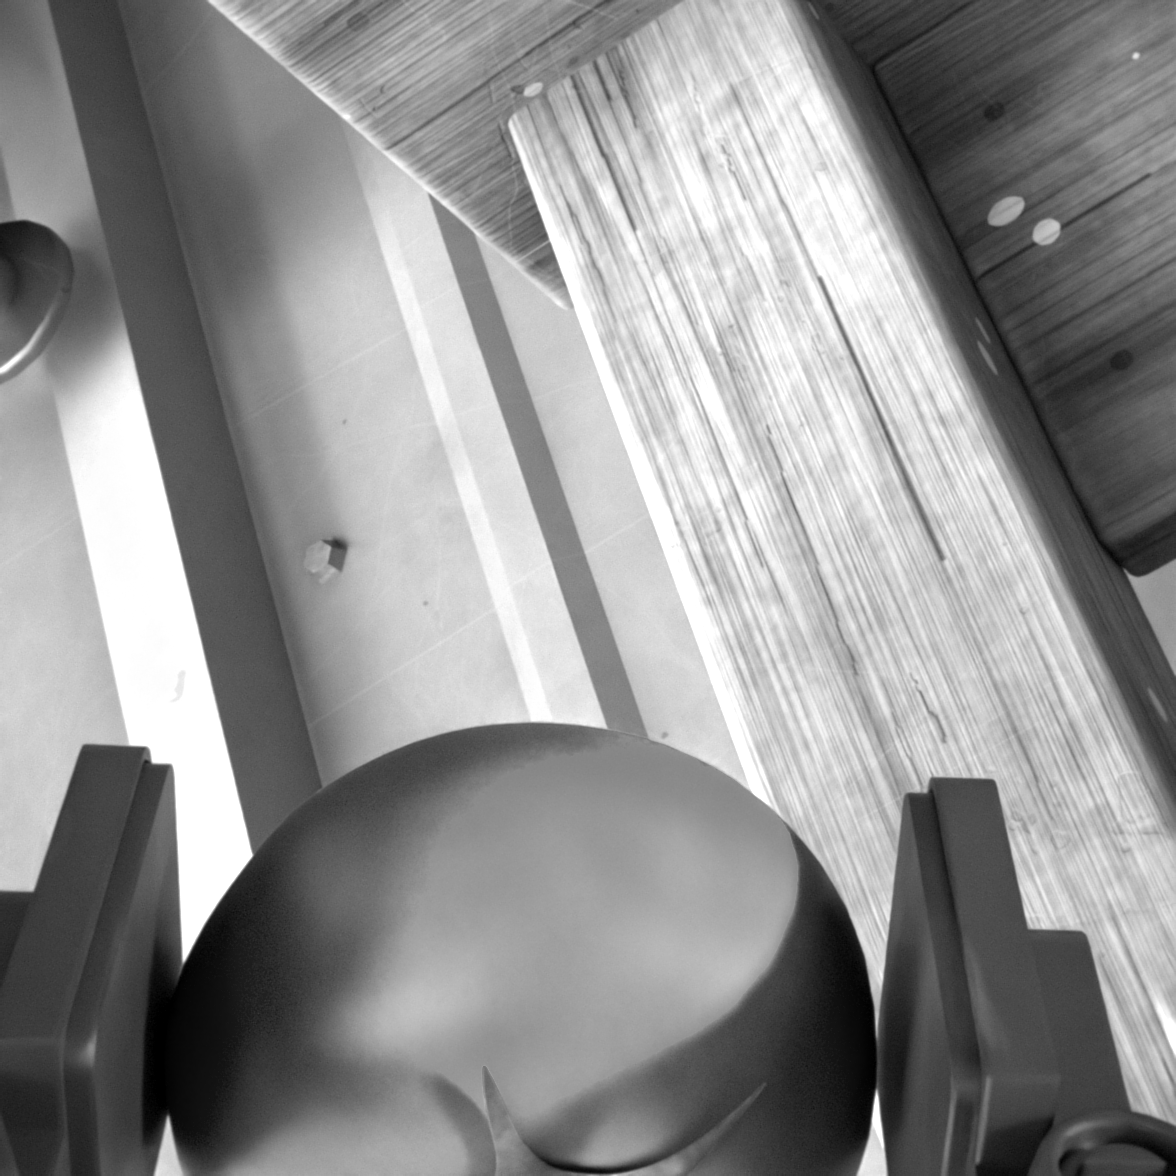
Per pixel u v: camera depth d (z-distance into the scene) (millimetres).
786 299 530
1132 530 529
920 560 492
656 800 208
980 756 470
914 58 599
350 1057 199
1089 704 463
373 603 757
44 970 189
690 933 202
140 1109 207
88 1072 185
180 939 225
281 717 748
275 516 789
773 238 538
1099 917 448
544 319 764
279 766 735
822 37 566
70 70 875
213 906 708
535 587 723
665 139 562
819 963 209
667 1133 203
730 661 505
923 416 503
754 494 516
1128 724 460
